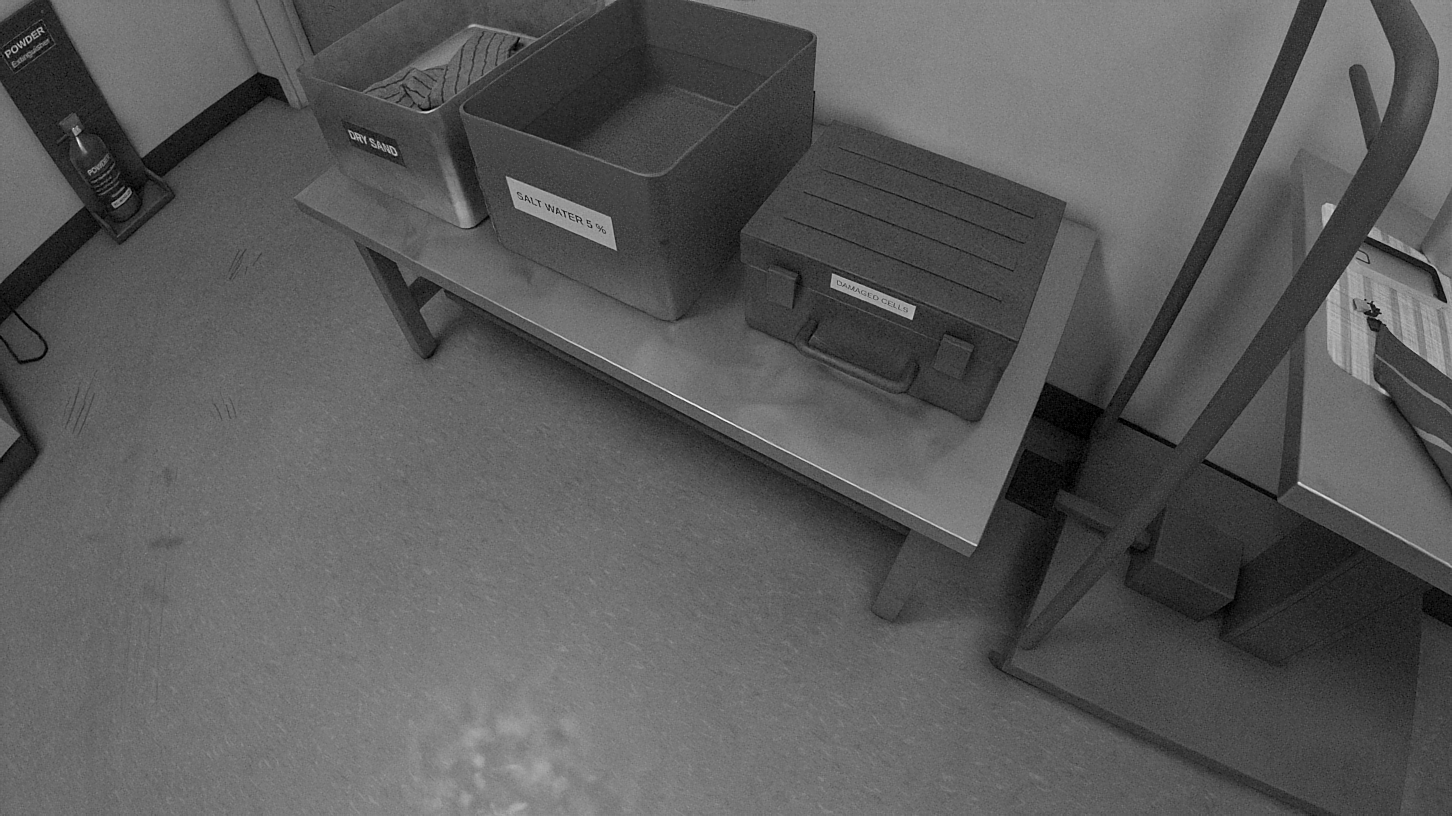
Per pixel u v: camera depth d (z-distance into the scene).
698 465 1.273
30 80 1.326
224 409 1.342
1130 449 1.111
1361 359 0.488
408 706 1.017
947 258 0.713
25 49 1.274
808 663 1.071
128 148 1.698
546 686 1.046
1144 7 0.707
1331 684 0.858
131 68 1.605
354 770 0.952
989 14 0.825
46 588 1.081
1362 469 0.430
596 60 0.940
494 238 0.951
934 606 1.120
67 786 0.867
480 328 1.458
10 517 1.167
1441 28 0.505
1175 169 0.832
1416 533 0.397
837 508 1.224
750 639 1.094
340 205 1.008
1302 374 0.486
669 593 1.138
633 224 0.745
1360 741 0.801
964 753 0.983
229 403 1.351
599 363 0.843
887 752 0.989
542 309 0.874
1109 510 1.048
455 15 1.114
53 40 1.335
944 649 1.078
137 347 1.448
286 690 1.017
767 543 1.188
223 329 1.473
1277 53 0.648
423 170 0.898
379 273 1.192
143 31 1.584
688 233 0.778
